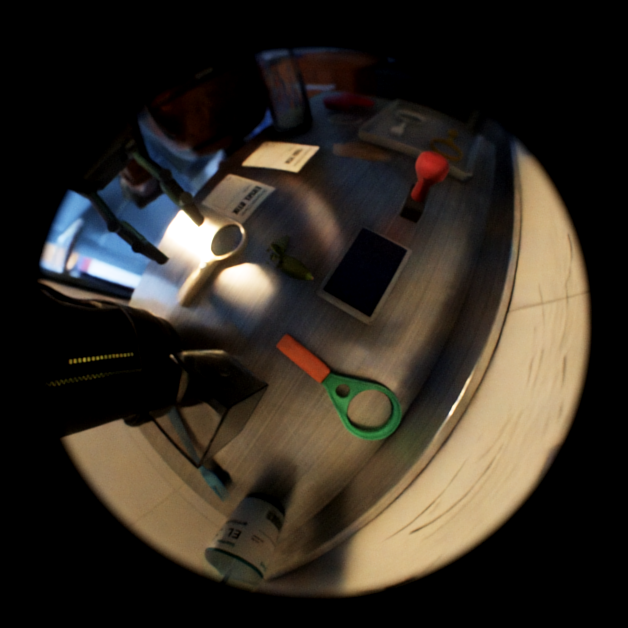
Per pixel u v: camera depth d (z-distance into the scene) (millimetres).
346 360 176
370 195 195
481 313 123
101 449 141
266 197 215
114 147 71
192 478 183
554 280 60
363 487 129
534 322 72
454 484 68
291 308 191
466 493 56
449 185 181
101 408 87
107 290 498
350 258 173
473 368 104
